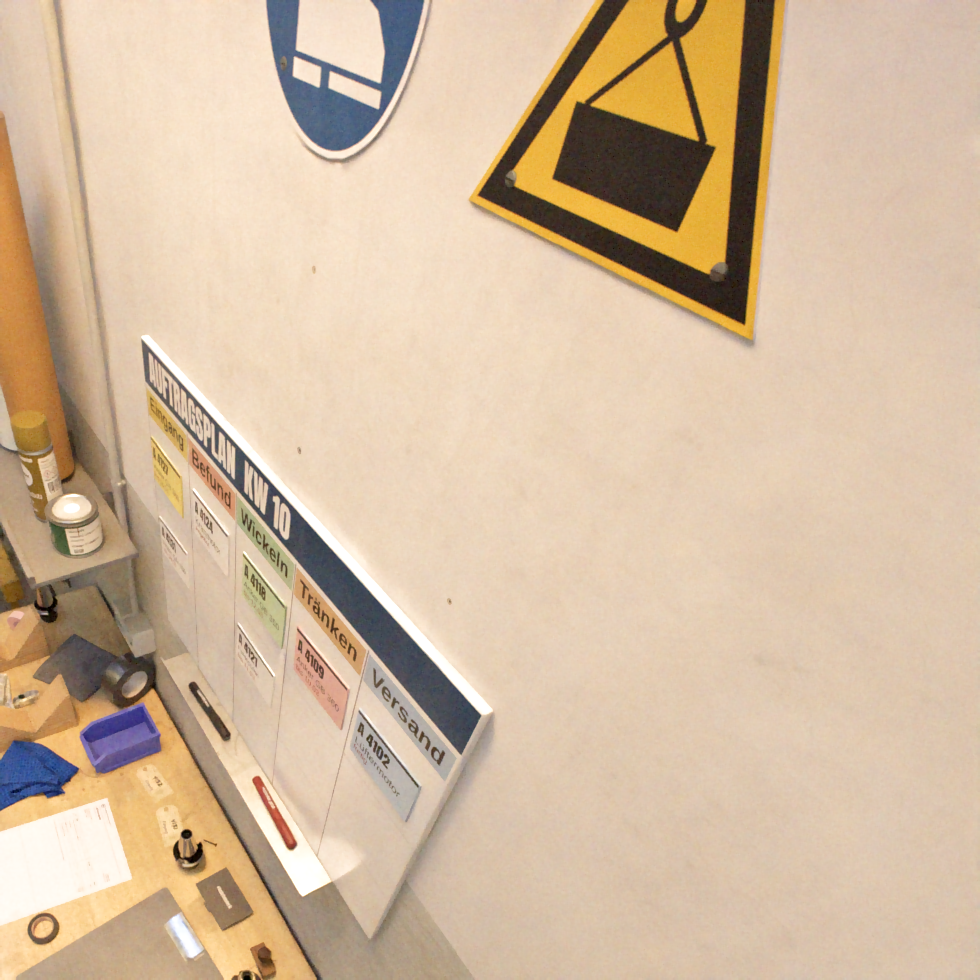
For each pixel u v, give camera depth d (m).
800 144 0.256
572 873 0.530
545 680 0.480
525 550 0.453
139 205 0.799
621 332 0.343
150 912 1.383
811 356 0.277
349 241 0.498
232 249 0.649
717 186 0.283
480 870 0.651
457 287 0.425
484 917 0.677
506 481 0.446
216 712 1.205
